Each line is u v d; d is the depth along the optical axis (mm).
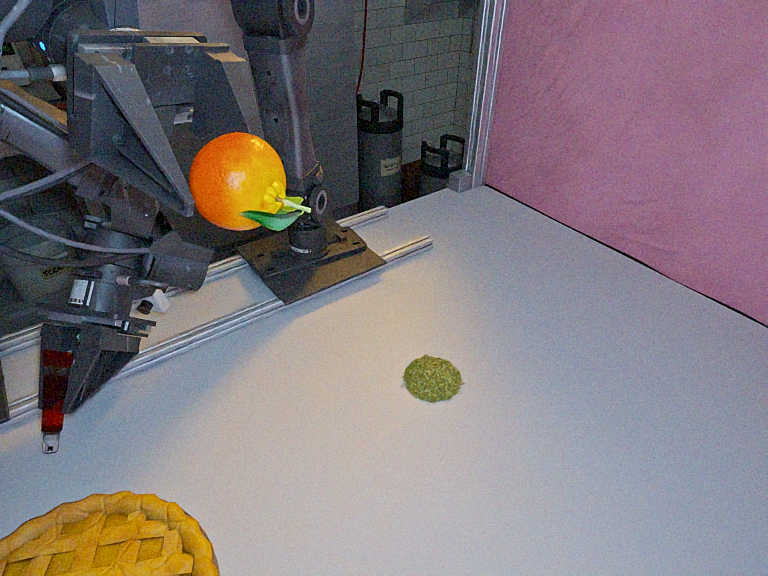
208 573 427
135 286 576
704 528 507
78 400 531
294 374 668
